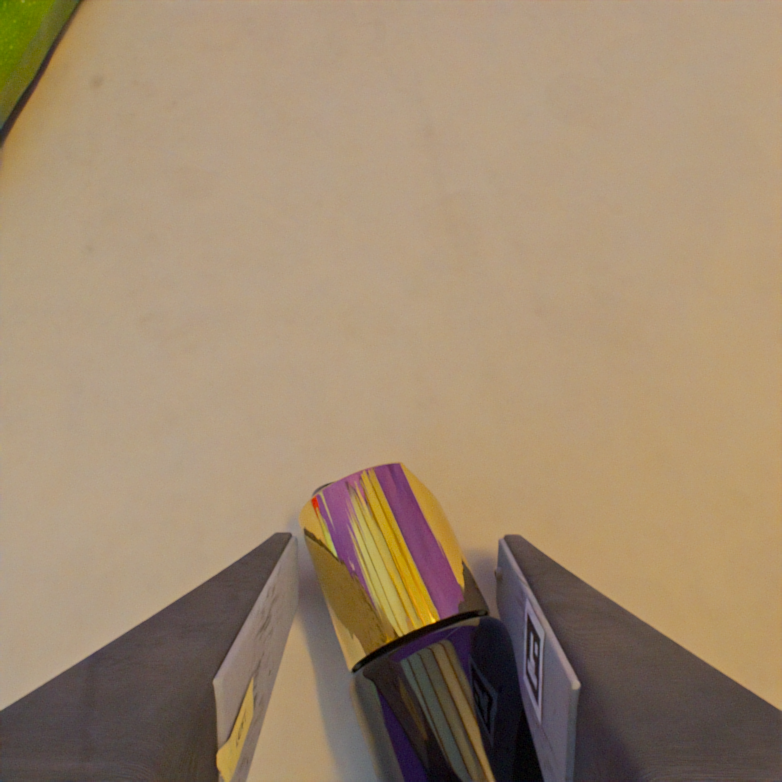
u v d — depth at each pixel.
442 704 0.109
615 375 0.171
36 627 0.149
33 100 0.229
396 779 0.110
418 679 0.112
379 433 0.167
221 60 0.234
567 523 0.155
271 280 0.190
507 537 0.140
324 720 0.138
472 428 0.166
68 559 0.156
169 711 0.073
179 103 0.225
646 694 0.077
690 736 0.069
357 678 0.119
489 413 0.168
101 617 0.150
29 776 0.062
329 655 0.144
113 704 0.074
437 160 0.208
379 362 0.176
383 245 0.194
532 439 0.164
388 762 0.111
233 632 0.094
